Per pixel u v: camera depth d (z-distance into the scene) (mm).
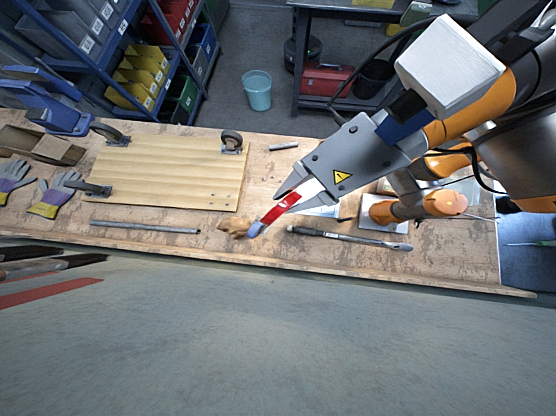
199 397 80
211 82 1746
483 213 534
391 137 106
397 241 515
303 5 796
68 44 686
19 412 66
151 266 276
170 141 564
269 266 434
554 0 63
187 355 104
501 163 137
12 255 170
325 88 1371
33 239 478
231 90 1724
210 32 1573
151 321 133
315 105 1462
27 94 486
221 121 1645
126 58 1085
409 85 65
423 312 213
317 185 551
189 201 519
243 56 1820
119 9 850
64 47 733
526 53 70
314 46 1564
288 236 519
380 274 436
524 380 115
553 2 64
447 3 787
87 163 573
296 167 170
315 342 130
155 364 95
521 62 73
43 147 486
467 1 794
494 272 496
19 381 78
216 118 1652
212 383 87
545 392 106
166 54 1226
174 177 536
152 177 536
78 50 718
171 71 1209
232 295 199
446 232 521
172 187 529
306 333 140
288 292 229
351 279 432
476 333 174
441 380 107
